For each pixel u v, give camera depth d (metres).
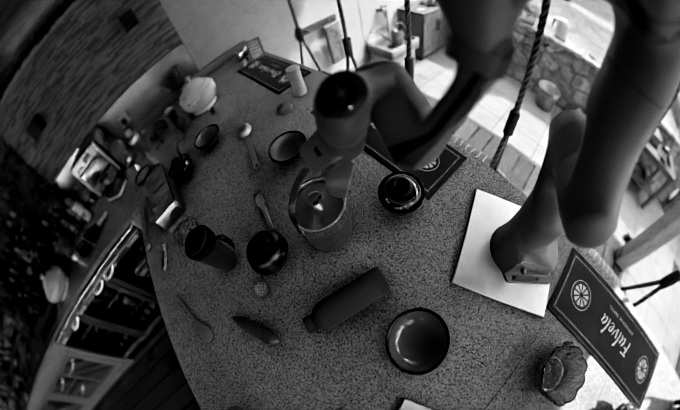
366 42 2.371
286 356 0.563
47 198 0.911
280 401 0.508
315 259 0.676
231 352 0.588
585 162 0.215
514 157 1.744
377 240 0.667
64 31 0.518
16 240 0.638
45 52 0.477
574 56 1.384
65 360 0.859
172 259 0.779
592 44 1.446
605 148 0.179
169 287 0.725
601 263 0.658
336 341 0.563
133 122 1.309
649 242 0.737
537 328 0.458
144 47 1.049
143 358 1.513
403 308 0.570
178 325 0.650
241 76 1.341
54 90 0.669
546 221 0.359
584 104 1.595
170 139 1.196
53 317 0.779
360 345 0.548
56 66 0.601
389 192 0.634
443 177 0.713
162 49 1.154
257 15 1.487
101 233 0.988
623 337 0.334
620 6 0.056
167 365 1.463
